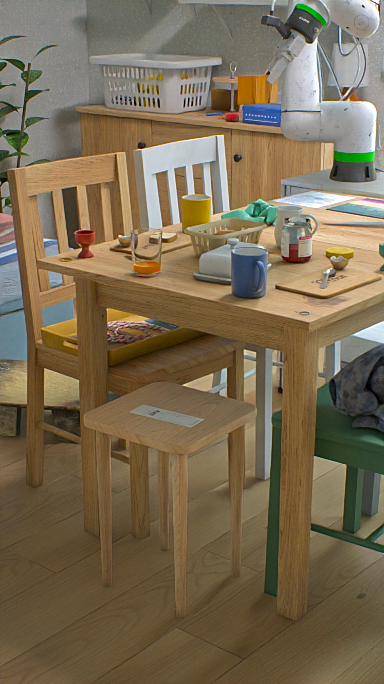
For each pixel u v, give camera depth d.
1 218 3.965
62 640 2.497
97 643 2.486
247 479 3.286
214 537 2.950
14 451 3.479
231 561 2.749
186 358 2.928
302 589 2.555
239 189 4.835
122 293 2.691
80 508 3.110
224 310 2.377
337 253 2.721
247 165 4.776
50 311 4.045
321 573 2.774
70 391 3.675
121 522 3.031
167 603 2.643
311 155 4.555
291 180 3.711
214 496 3.180
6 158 5.519
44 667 2.401
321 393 2.685
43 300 3.079
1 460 3.415
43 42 5.552
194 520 3.042
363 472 2.939
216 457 3.435
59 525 3.015
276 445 2.557
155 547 2.900
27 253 3.012
